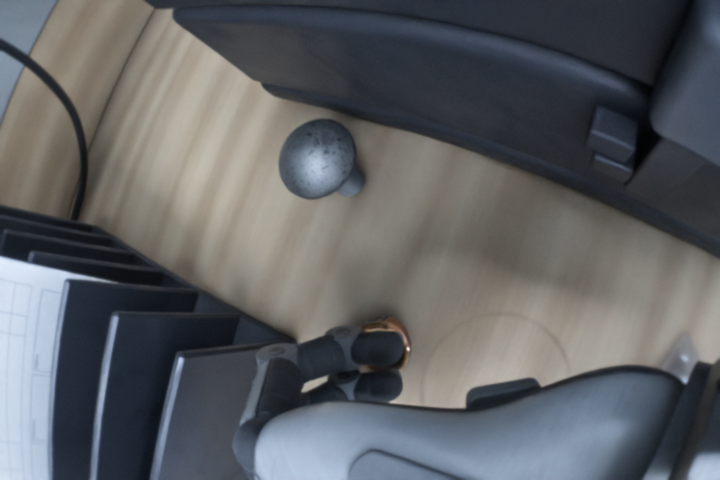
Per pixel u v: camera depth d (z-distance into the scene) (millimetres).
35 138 227
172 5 113
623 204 126
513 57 80
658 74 54
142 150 247
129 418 138
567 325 144
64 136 250
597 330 139
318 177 142
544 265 150
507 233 157
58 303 148
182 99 238
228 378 143
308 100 182
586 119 87
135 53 274
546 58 76
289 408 99
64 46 218
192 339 163
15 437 134
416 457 57
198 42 242
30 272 135
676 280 127
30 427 142
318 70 138
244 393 156
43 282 141
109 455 130
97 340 149
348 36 102
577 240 146
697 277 123
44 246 165
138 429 144
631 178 84
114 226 249
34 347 141
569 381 53
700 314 120
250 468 82
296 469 69
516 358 150
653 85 59
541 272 150
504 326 153
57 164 253
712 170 69
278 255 195
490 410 60
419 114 143
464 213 165
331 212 187
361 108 167
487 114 116
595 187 129
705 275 121
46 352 146
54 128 239
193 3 107
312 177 143
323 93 163
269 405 95
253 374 158
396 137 180
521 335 150
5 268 125
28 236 155
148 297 171
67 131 251
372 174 182
